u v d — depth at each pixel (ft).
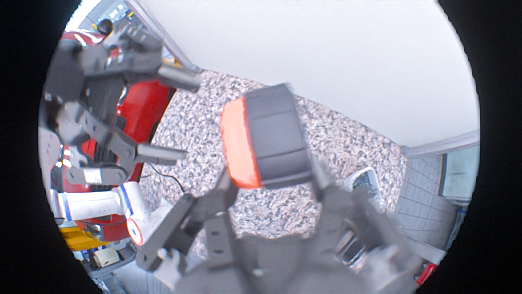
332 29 0.613
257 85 1.796
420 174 2.627
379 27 0.390
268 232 1.328
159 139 1.859
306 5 0.531
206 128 1.755
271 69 1.394
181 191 1.597
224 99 1.820
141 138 2.162
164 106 2.632
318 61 0.967
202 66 1.958
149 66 0.215
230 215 0.255
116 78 0.165
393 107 0.855
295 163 0.255
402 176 1.157
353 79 0.923
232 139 0.283
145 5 0.661
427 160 2.631
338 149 1.442
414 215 2.243
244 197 1.474
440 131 0.495
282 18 0.706
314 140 1.513
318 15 0.565
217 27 0.991
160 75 0.245
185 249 0.167
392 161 1.252
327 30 0.642
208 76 1.983
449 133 0.381
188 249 0.174
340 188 0.210
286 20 0.711
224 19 0.868
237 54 1.349
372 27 0.423
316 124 1.553
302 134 0.244
